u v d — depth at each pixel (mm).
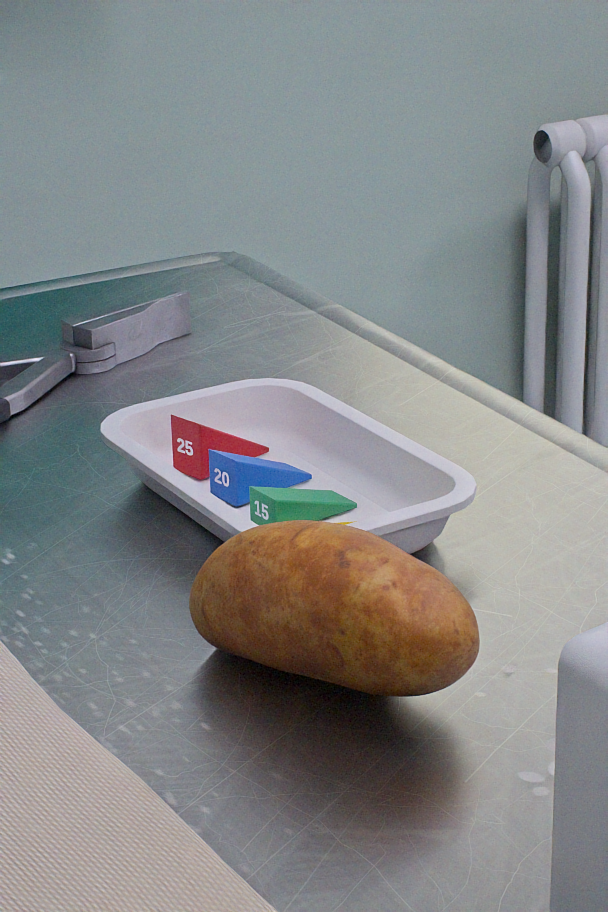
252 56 1927
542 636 657
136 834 542
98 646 658
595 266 2173
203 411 812
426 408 860
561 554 717
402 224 2083
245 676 636
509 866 533
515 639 656
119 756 591
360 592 585
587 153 2050
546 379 2255
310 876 531
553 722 604
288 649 607
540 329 2153
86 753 583
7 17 1790
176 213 1944
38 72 1822
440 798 566
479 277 2158
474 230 2132
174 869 525
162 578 706
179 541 735
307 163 1999
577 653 455
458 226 2120
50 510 765
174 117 1907
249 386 821
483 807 561
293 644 603
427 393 877
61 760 579
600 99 2157
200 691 628
